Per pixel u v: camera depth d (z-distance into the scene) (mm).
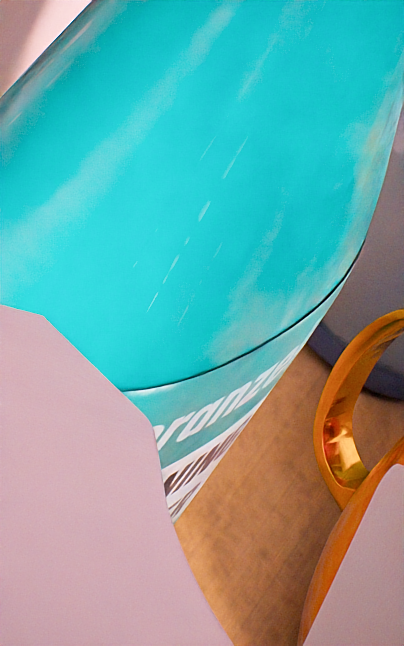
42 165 262
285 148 260
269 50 248
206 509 449
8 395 130
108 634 101
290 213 271
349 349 428
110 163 257
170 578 111
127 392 279
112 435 131
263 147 258
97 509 115
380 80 264
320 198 275
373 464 482
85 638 100
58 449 123
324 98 256
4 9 398
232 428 326
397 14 253
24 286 266
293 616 444
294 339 308
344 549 399
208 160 256
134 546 113
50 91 264
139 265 264
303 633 416
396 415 494
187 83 251
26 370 139
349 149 272
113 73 256
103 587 106
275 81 251
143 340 273
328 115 259
